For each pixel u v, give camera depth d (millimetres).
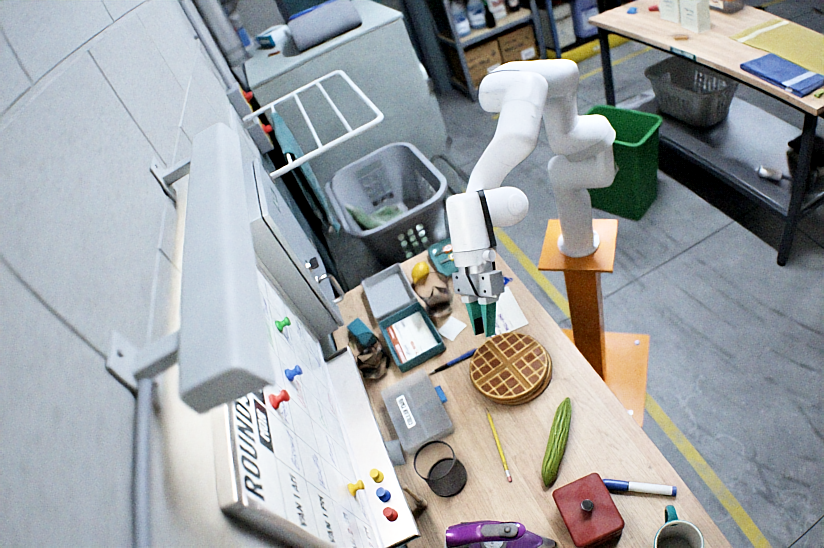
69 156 409
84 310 340
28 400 238
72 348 305
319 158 2056
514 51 3825
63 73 450
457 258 890
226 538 371
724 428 1627
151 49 881
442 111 3995
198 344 344
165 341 370
